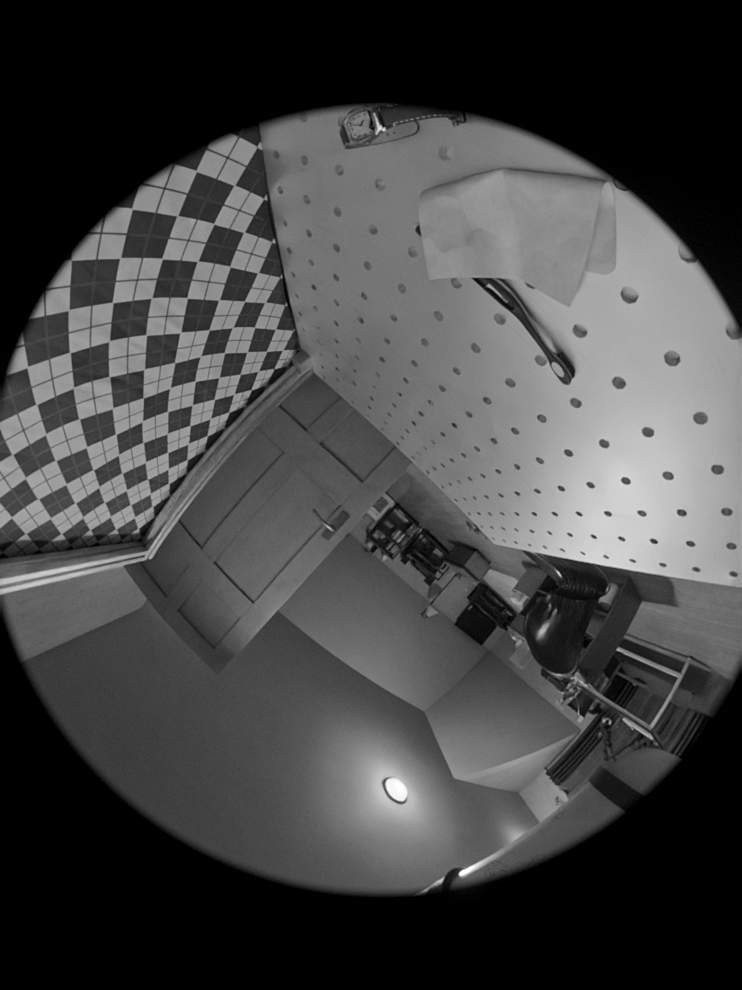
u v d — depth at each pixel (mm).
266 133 79
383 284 232
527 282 130
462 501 621
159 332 230
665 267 53
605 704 1373
